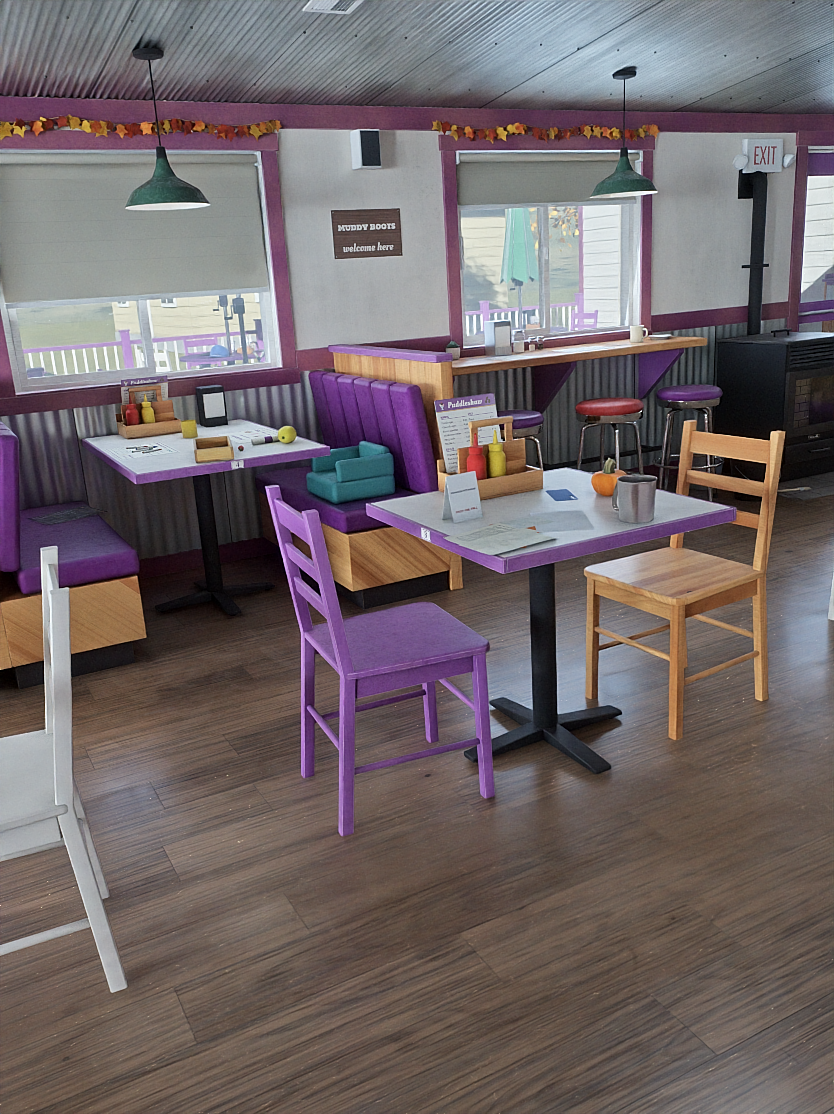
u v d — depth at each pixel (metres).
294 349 4.975
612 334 5.915
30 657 3.562
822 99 5.927
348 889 2.298
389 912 2.207
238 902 2.277
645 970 1.980
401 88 4.669
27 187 4.269
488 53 4.316
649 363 5.974
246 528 5.078
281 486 4.678
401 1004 1.929
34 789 1.935
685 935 2.074
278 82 4.371
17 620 3.510
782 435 2.894
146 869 2.430
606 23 4.121
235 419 4.898
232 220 4.717
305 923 2.188
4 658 3.520
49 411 4.494
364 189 4.978
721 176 6.063
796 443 5.926
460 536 2.483
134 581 3.682
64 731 1.841
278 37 3.822
